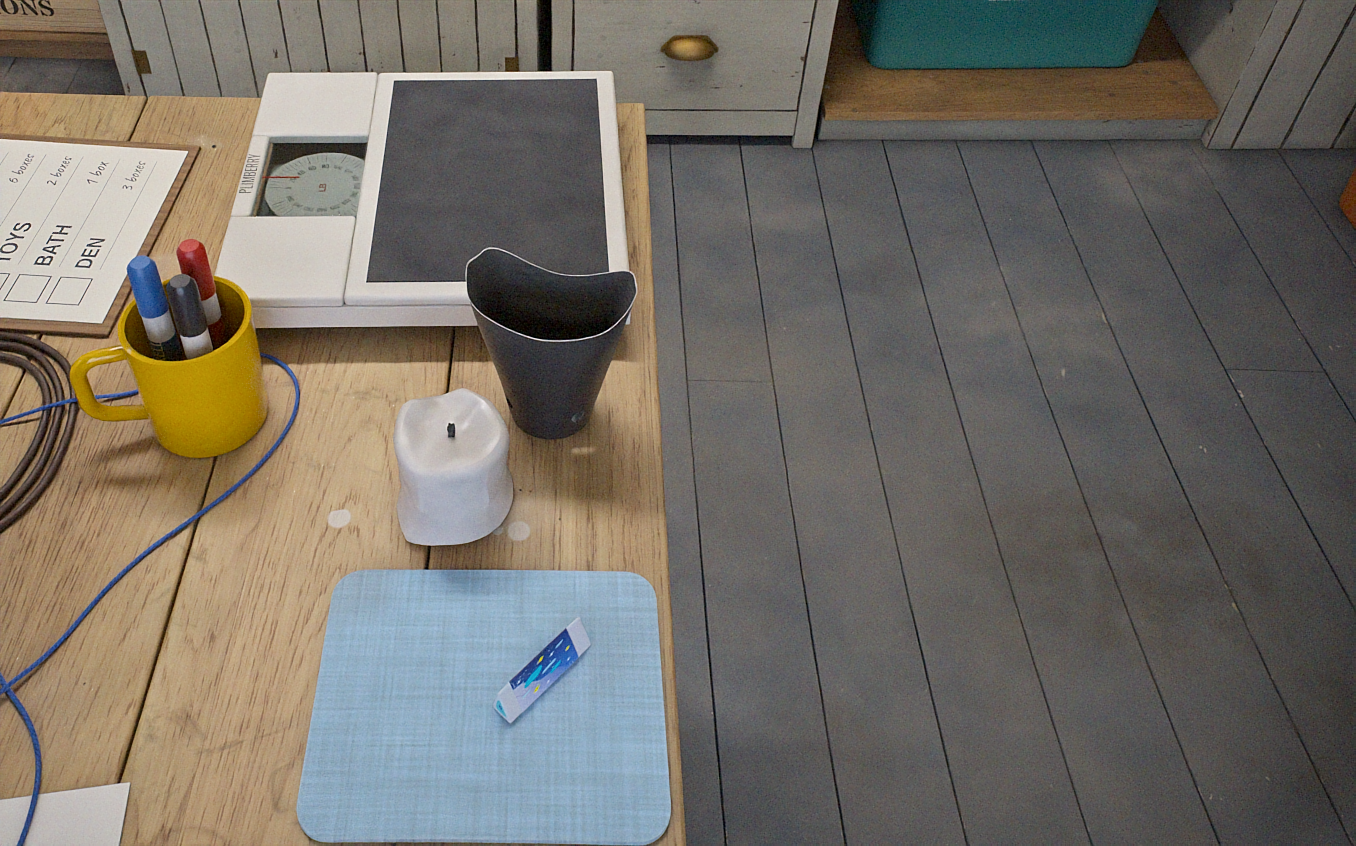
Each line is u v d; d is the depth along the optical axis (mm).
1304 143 2408
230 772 703
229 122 1134
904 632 1697
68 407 894
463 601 770
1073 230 2268
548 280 845
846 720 1611
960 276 2187
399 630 757
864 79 2478
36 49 2697
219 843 677
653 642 749
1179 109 2383
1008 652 1678
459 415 792
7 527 822
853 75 2489
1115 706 1629
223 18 2308
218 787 698
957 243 2248
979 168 2398
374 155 1019
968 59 2475
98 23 2637
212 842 678
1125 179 2366
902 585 1748
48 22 2642
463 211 965
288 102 1073
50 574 796
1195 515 1834
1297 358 2045
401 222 956
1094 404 1978
